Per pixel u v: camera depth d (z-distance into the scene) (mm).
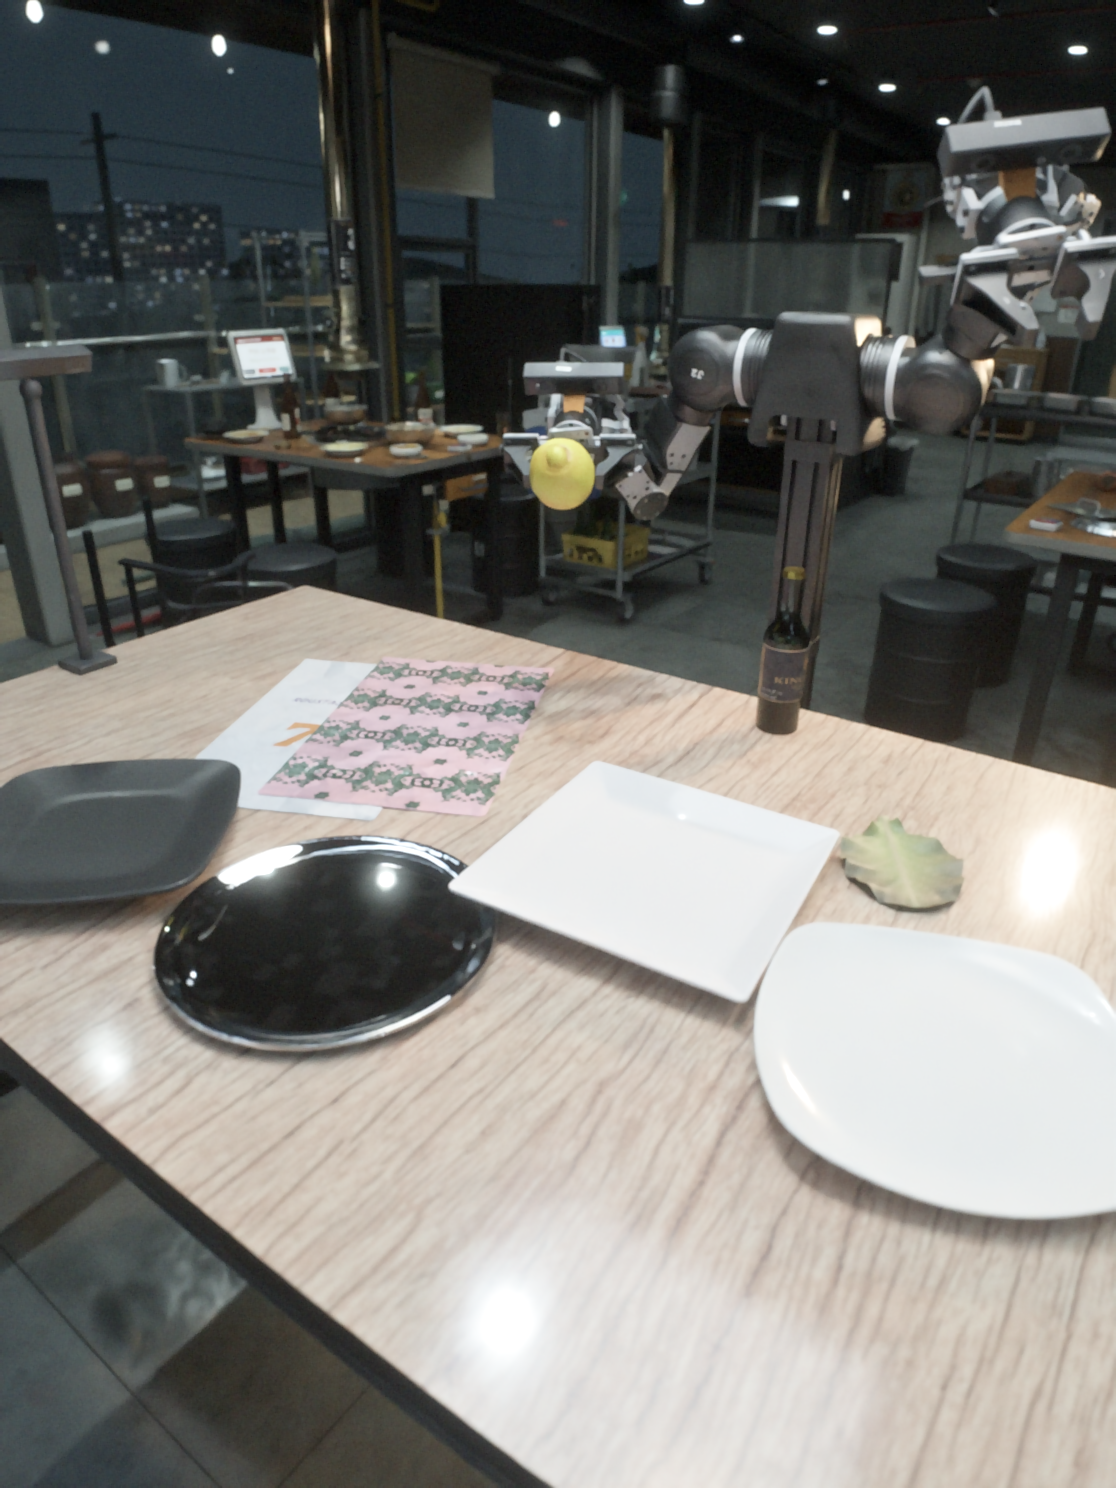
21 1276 1273
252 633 1435
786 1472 410
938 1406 435
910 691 2812
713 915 784
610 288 5921
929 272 723
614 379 1128
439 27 4245
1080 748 2841
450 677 1270
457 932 774
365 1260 507
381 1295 489
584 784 951
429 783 1004
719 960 733
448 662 1324
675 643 3648
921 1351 461
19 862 830
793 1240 520
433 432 3441
